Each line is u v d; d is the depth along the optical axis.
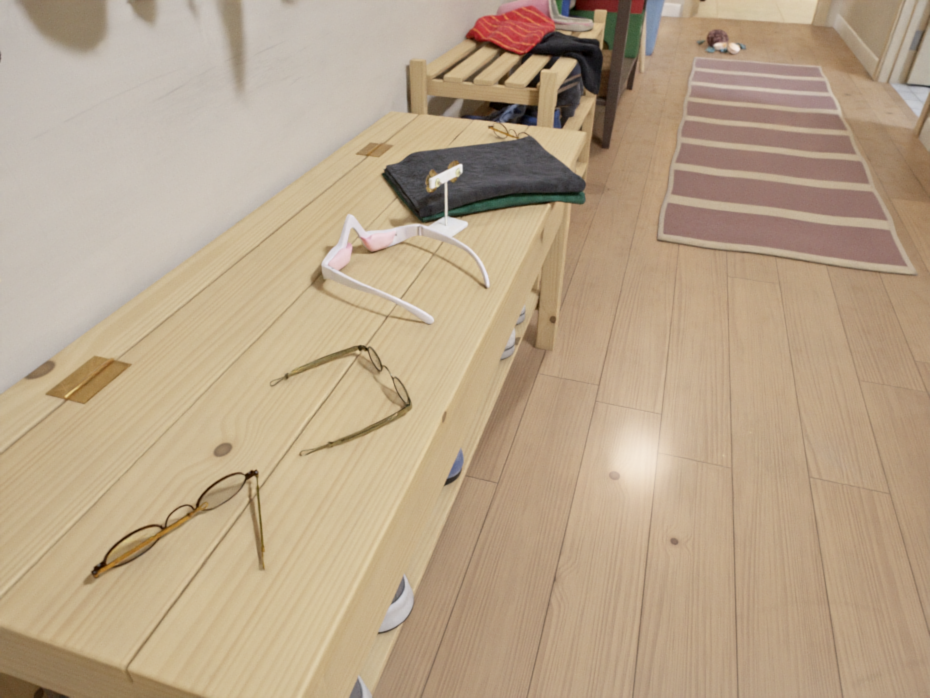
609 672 0.860
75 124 0.629
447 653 0.879
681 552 1.014
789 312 1.574
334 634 0.411
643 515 1.071
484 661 0.870
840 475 1.148
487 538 1.031
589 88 1.517
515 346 1.224
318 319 0.692
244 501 0.493
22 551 0.454
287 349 0.648
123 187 0.699
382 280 0.759
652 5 3.606
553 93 1.293
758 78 3.364
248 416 0.568
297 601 0.426
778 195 2.138
